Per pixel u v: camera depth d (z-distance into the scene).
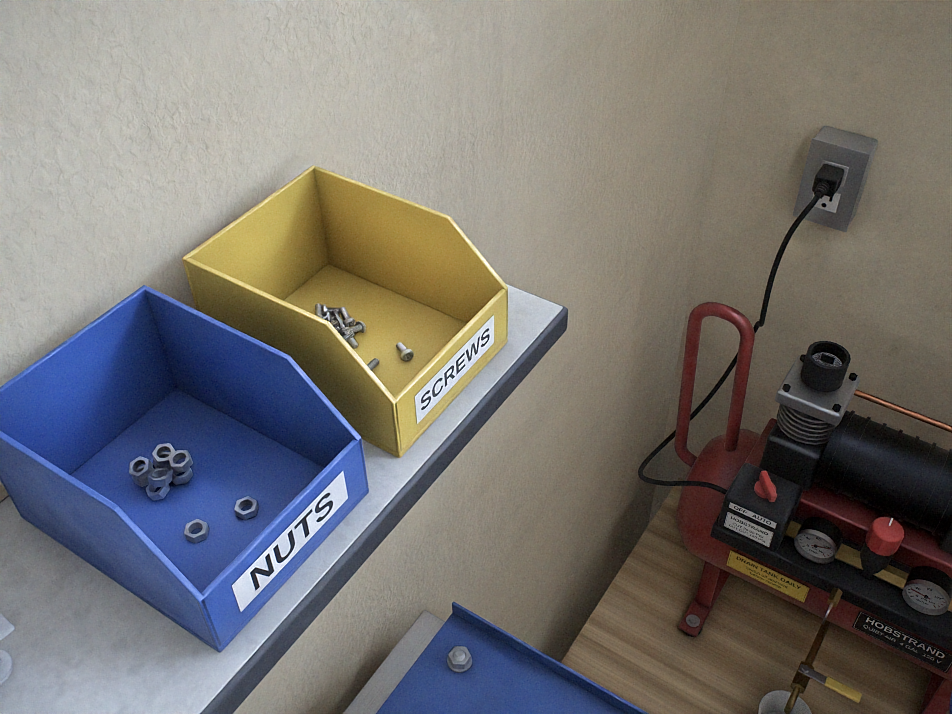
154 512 0.463
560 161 0.900
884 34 1.104
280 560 0.424
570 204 0.959
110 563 0.424
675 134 1.154
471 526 1.062
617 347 1.280
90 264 0.471
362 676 0.958
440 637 0.824
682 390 1.300
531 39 0.765
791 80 1.200
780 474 1.237
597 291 1.127
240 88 0.513
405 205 0.527
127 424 0.502
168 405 0.515
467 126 0.730
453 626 0.832
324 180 0.554
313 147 0.584
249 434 0.498
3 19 0.387
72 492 0.392
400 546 0.918
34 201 0.431
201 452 0.490
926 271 1.251
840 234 1.289
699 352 1.560
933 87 1.109
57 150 0.431
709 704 1.370
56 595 0.434
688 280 1.465
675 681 1.396
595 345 1.196
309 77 0.557
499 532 1.151
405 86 0.642
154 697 0.398
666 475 1.792
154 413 0.511
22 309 0.447
